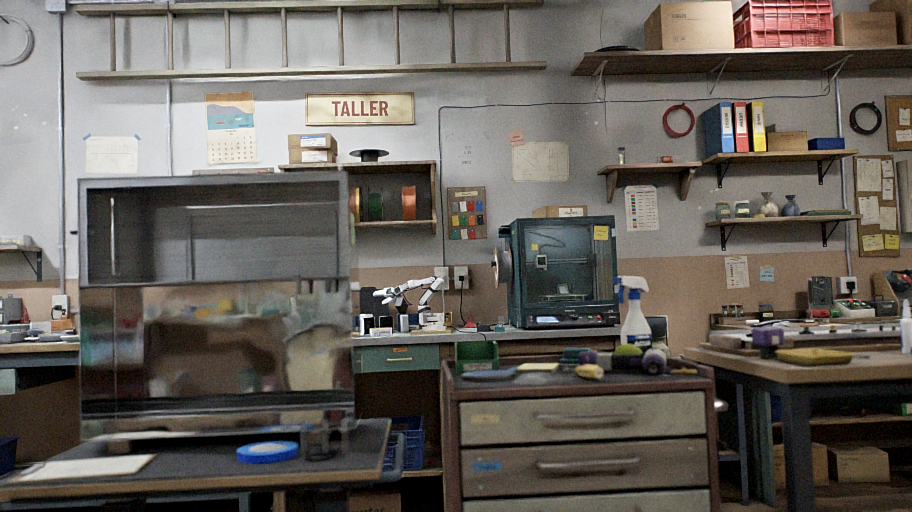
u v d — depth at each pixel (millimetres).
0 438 3202
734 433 3409
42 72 3552
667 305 3632
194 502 3477
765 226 3677
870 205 3694
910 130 3723
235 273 1830
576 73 3625
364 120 3604
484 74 3652
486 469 1431
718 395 3579
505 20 3592
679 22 3403
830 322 3369
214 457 1503
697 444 1453
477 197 3607
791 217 3480
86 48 3567
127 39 3579
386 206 3594
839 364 1443
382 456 1472
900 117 3725
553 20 3683
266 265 1835
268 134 3586
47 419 3466
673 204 3661
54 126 3540
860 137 3724
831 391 1431
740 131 3486
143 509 1622
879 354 1605
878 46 3430
